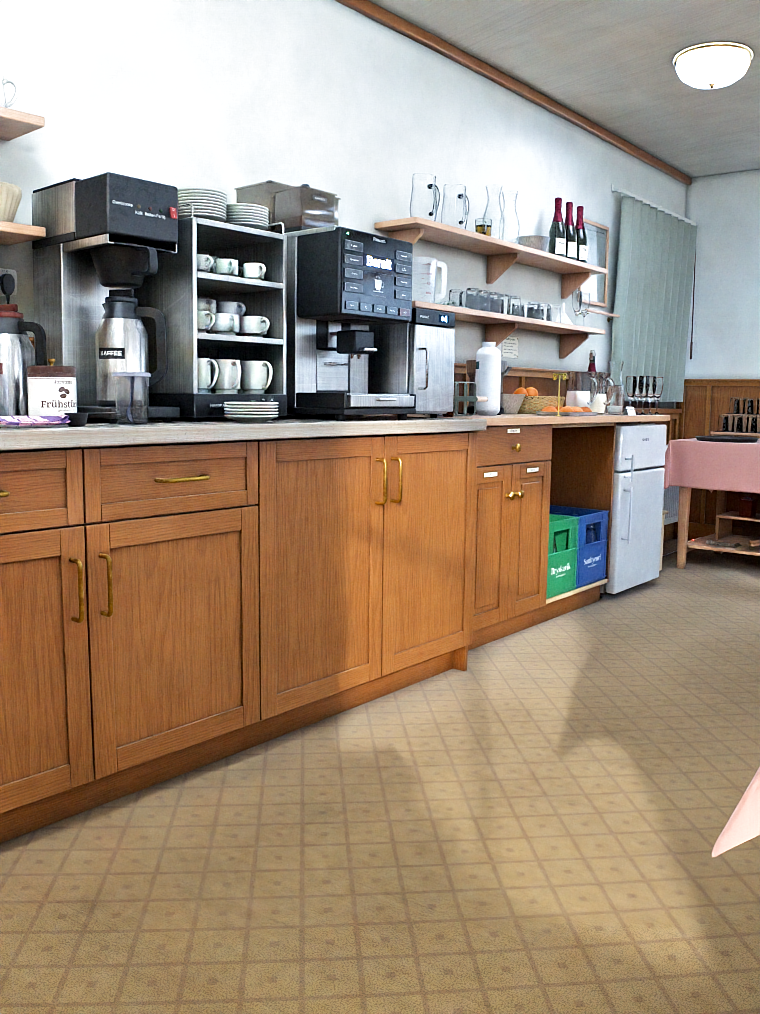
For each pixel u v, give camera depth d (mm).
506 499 3365
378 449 2609
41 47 2342
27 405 2197
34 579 1800
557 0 3249
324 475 2448
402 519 2738
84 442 1829
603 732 2549
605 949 1522
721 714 2697
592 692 2901
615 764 2322
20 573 1775
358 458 2553
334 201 2687
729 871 1780
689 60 3663
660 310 5482
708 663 3227
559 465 4292
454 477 2935
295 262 2604
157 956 1486
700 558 5392
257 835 1922
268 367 2509
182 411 2338
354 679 2617
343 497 2517
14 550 1754
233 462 2189
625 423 4400
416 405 2878
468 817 2021
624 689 2932
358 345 2656
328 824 1979
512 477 3385
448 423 2829
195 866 1786
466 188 3923
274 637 2344
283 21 3004
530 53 3779
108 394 2180
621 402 4271
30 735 1821
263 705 2334
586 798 2121
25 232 2167
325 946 1527
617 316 5025
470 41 3662
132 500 1970
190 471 2089
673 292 5630
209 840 1895
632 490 4135
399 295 2696
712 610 4050
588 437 4178
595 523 4171
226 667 2230
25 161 2344
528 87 4187
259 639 2308
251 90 2925
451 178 3830
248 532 2241
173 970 1450
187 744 2144
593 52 3747
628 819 2012
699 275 5884
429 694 2868
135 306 2205
